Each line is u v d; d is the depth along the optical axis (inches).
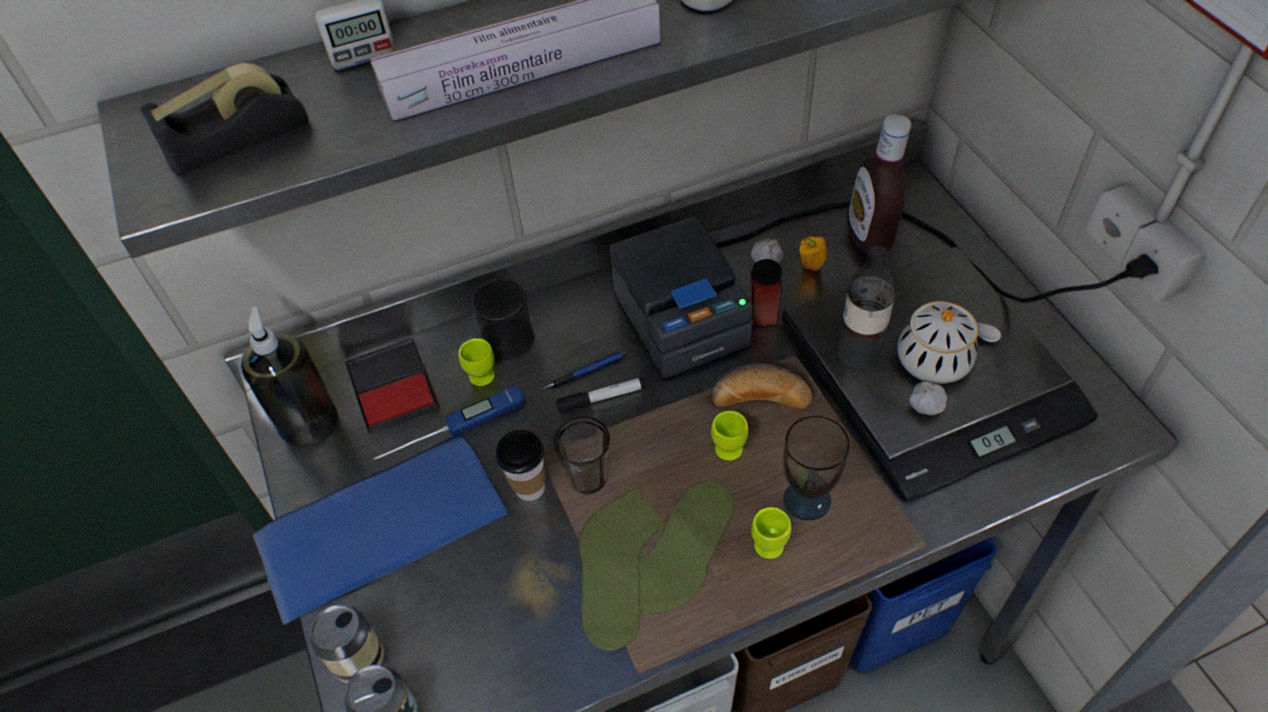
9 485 69.80
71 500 73.37
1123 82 51.44
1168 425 57.27
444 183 55.98
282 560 52.86
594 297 63.82
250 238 53.31
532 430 57.77
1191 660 84.04
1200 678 83.05
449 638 50.27
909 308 60.77
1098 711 79.04
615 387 58.62
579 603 51.19
